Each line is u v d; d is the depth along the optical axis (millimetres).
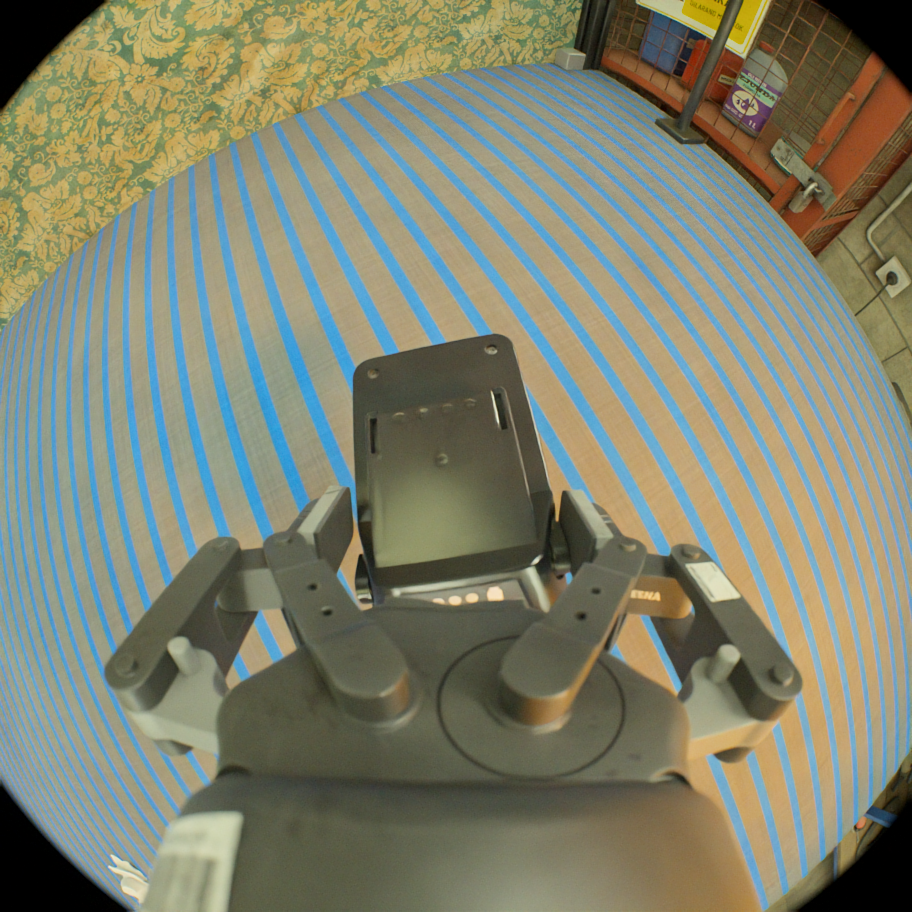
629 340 293
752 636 61
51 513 242
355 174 344
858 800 152
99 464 258
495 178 342
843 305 327
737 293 314
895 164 324
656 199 346
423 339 289
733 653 58
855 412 286
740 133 523
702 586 79
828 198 367
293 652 63
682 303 306
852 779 168
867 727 188
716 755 54
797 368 295
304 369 282
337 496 129
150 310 300
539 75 433
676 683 224
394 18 302
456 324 293
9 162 141
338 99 403
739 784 192
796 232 493
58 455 258
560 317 296
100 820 147
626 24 631
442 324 292
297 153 361
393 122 376
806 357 299
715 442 272
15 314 315
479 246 315
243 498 255
